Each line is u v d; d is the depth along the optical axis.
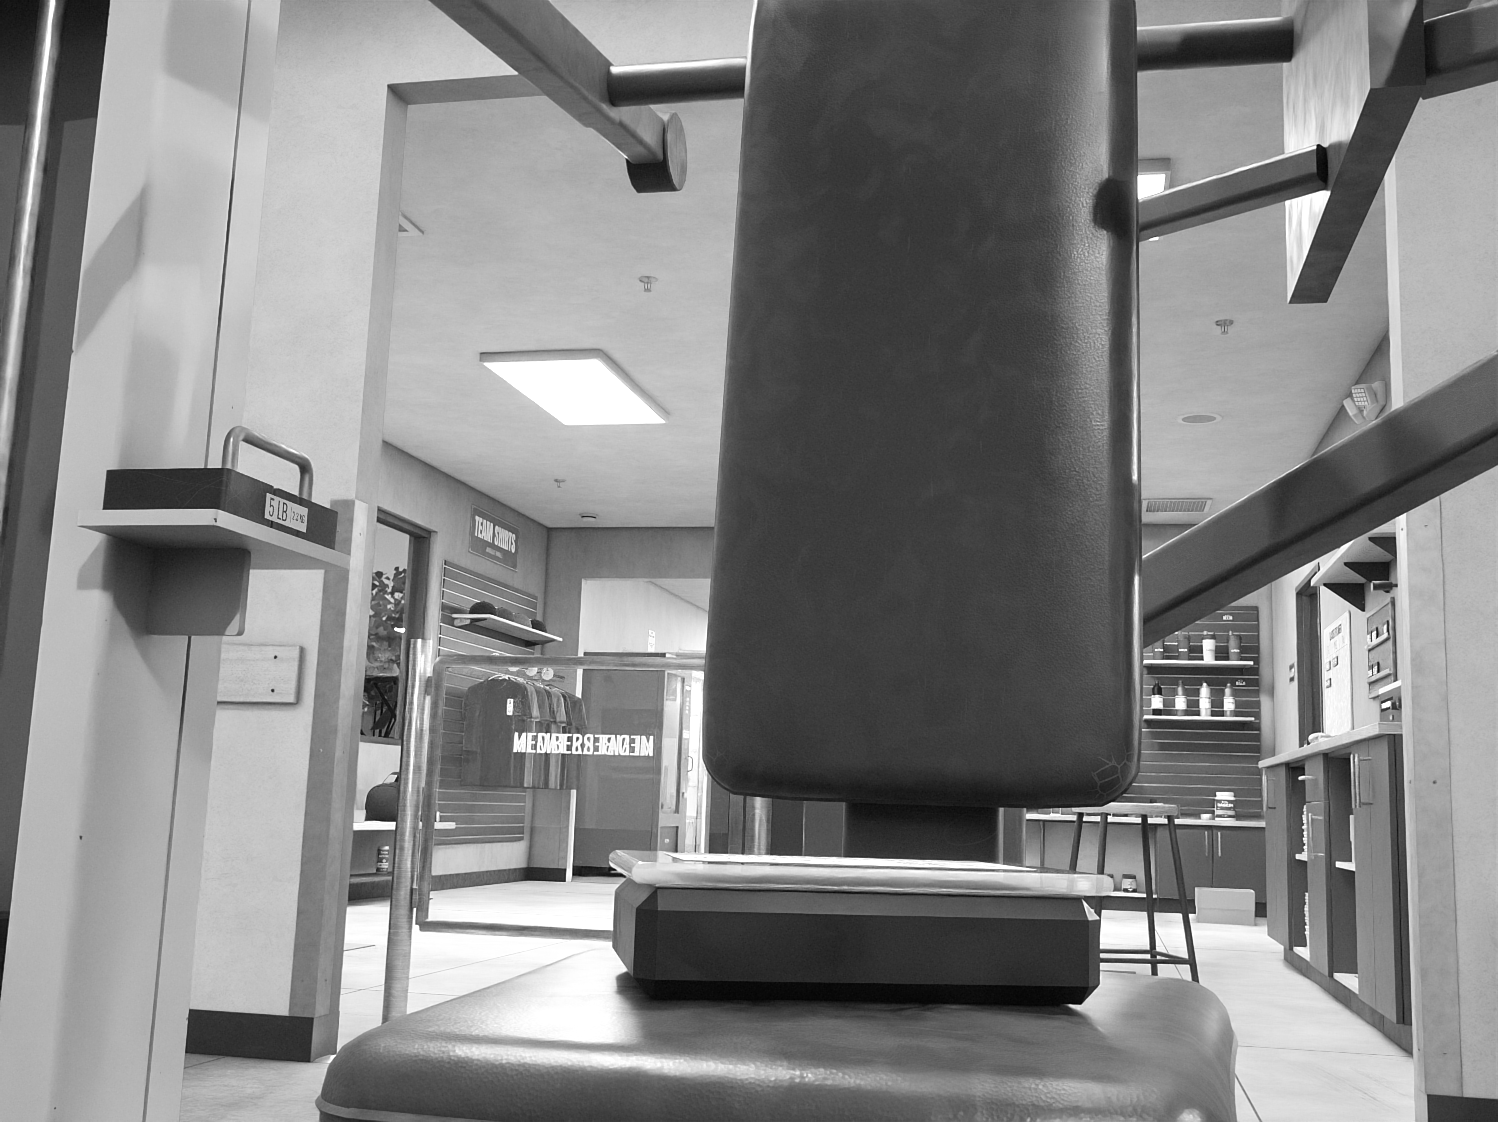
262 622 3.693
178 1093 1.082
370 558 3.775
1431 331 3.229
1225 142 4.717
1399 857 4.089
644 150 1.644
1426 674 3.117
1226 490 9.683
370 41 3.898
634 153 1.656
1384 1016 4.562
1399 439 0.970
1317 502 1.020
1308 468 1.029
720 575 0.969
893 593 0.935
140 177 1.052
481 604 10.115
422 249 5.884
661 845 12.422
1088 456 0.936
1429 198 3.275
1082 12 1.022
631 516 11.263
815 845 3.554
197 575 1.044
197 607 1.040
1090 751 0.888
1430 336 3.227
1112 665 0.900
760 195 1.034
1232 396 7.535
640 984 0.586
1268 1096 3.469
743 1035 0.509
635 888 0.646
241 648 3.673
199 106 1.108
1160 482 9.518
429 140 4.900
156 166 1.057
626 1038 0.500
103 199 1.055
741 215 1.040
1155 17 3.469
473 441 9.048
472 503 10.391
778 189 1.032
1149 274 5.885
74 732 0.992
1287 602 9.767
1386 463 0.976
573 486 10.253
